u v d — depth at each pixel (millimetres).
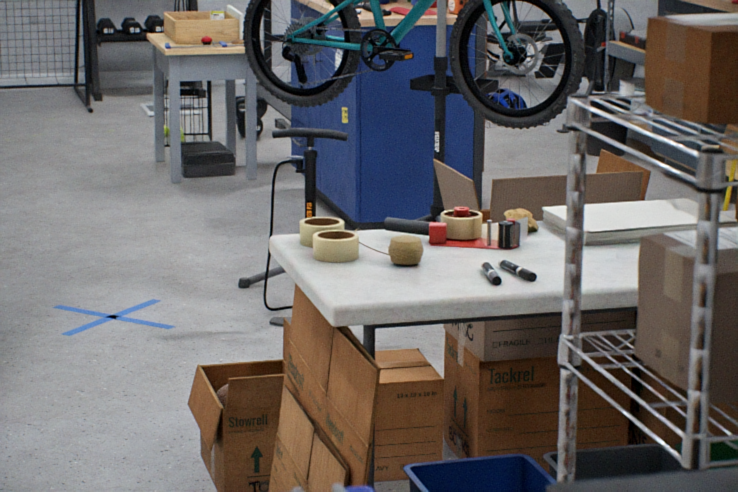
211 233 7125
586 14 10603
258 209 7561
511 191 4315
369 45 6178
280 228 7219
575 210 2378
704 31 2120
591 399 4530
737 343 2144
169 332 5766
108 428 4865
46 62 10734
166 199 7744
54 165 8471
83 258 6713
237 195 7835
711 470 1216
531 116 5942
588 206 4091
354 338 3566
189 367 5404
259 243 6965
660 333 2263
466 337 4532
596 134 2263
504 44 5887
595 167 8511
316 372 3788
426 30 6772
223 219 7371
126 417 4955
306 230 3831
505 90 7127
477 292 3483
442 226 3847
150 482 4476
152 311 6007
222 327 5826
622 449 4114
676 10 8017
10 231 7136
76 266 6594
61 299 6147
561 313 3561
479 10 5961
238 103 9157
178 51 7917
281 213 7489
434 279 3578
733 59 2126
